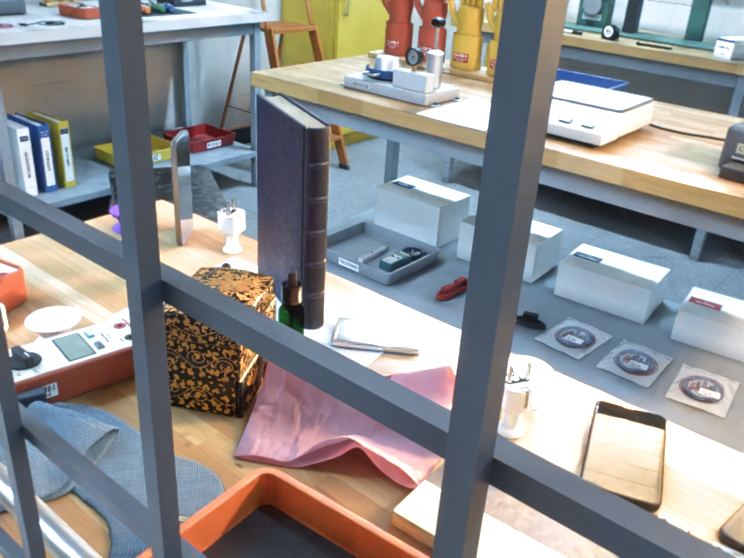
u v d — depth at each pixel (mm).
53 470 633
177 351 705
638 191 1740
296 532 590
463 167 4589
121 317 882
